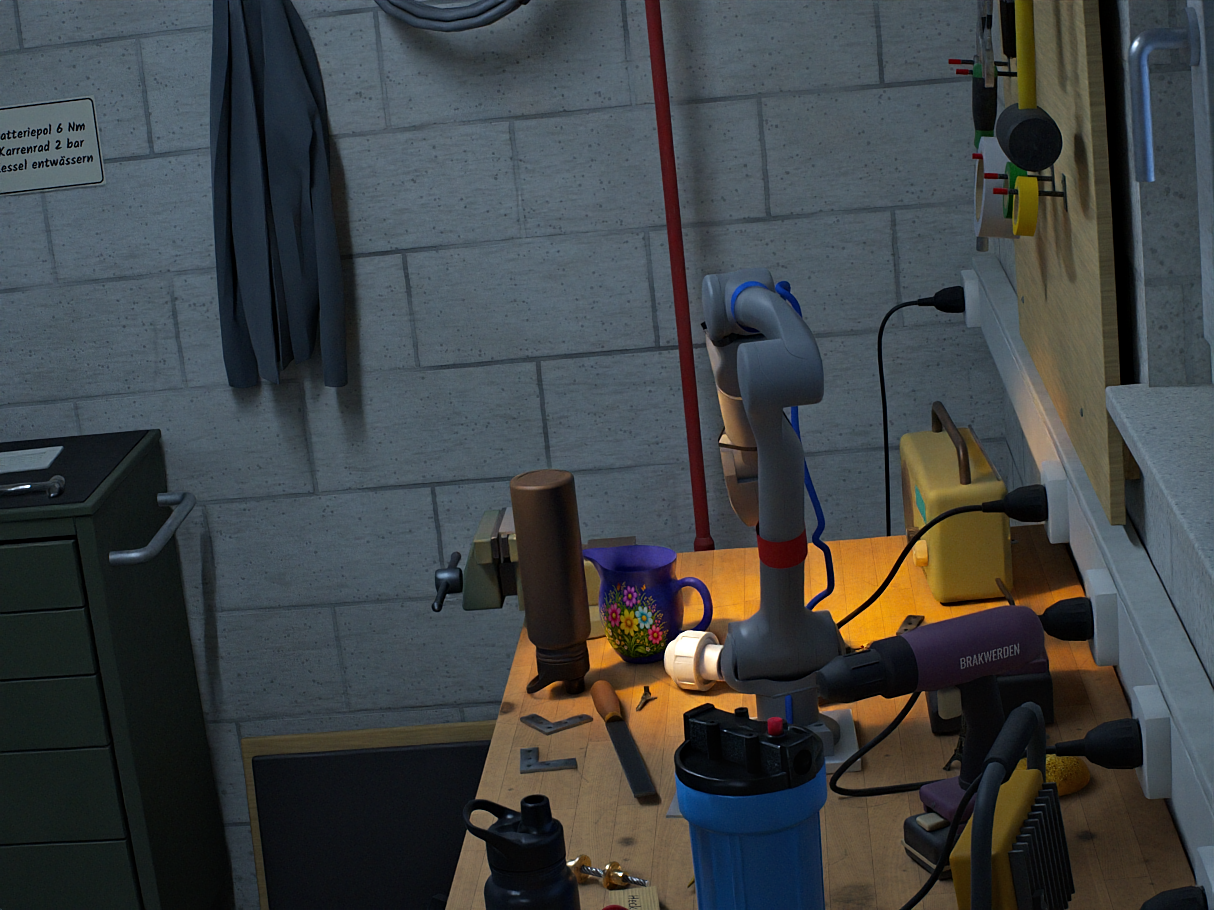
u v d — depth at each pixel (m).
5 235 3.872
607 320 3.841
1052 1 2.363
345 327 3.812
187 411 3.935
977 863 1.706
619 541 2.906
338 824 3.995
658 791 2.394
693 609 2.917
